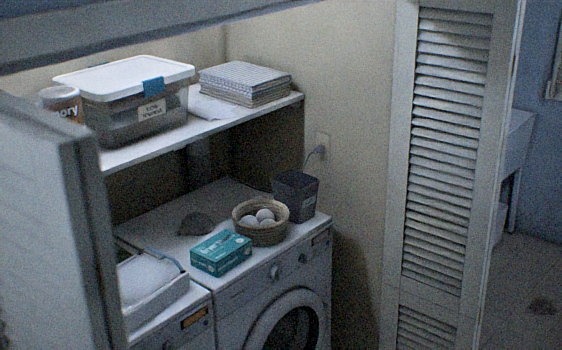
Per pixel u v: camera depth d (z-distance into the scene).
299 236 2.202
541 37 3.902
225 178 2.644
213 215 2.353
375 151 2.290
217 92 2.397
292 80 2.453
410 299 2.237
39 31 1.008
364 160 2.339
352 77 2.251
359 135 2.316
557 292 3.788
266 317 2.131
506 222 4.489
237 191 2.531
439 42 1.837
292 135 2.552
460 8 1.759
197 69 2.568
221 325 2.003
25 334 1.034
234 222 2.157
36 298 0.954
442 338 2.222
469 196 1.948
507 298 3.746
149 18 1.160
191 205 2.430
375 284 2.511
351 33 2.191
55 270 0.889
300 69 2.406
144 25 1.155
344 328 2.725
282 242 2.166
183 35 2.467
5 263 0.984
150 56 2.214
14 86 2.008
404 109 1.985
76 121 1.771
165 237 2.215
